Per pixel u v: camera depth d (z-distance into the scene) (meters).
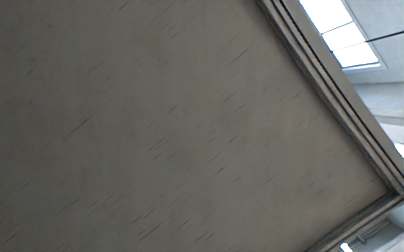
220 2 0.619
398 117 3.895
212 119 0.679
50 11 0.599
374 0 3.625
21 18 0.598
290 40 0.620
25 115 0.642
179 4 0.613
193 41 0.633
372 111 4.282
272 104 0.683
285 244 0.779
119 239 0.734
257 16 0.633
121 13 0.609
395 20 3.591
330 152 0.725
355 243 7.347
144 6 0.609
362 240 7.155
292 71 0.668
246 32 0.638
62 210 0.702
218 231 0.754
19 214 0.695
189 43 0.633
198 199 0.727
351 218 0.768
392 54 4.016
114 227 0.725
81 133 0.661
